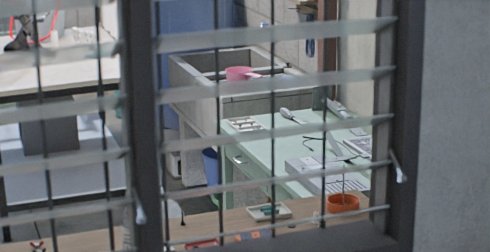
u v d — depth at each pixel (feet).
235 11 17.997
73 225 15.540
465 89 6.323
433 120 6.304
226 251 6.401
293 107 14.251
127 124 5.572
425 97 6.208
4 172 5.448
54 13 17.276
